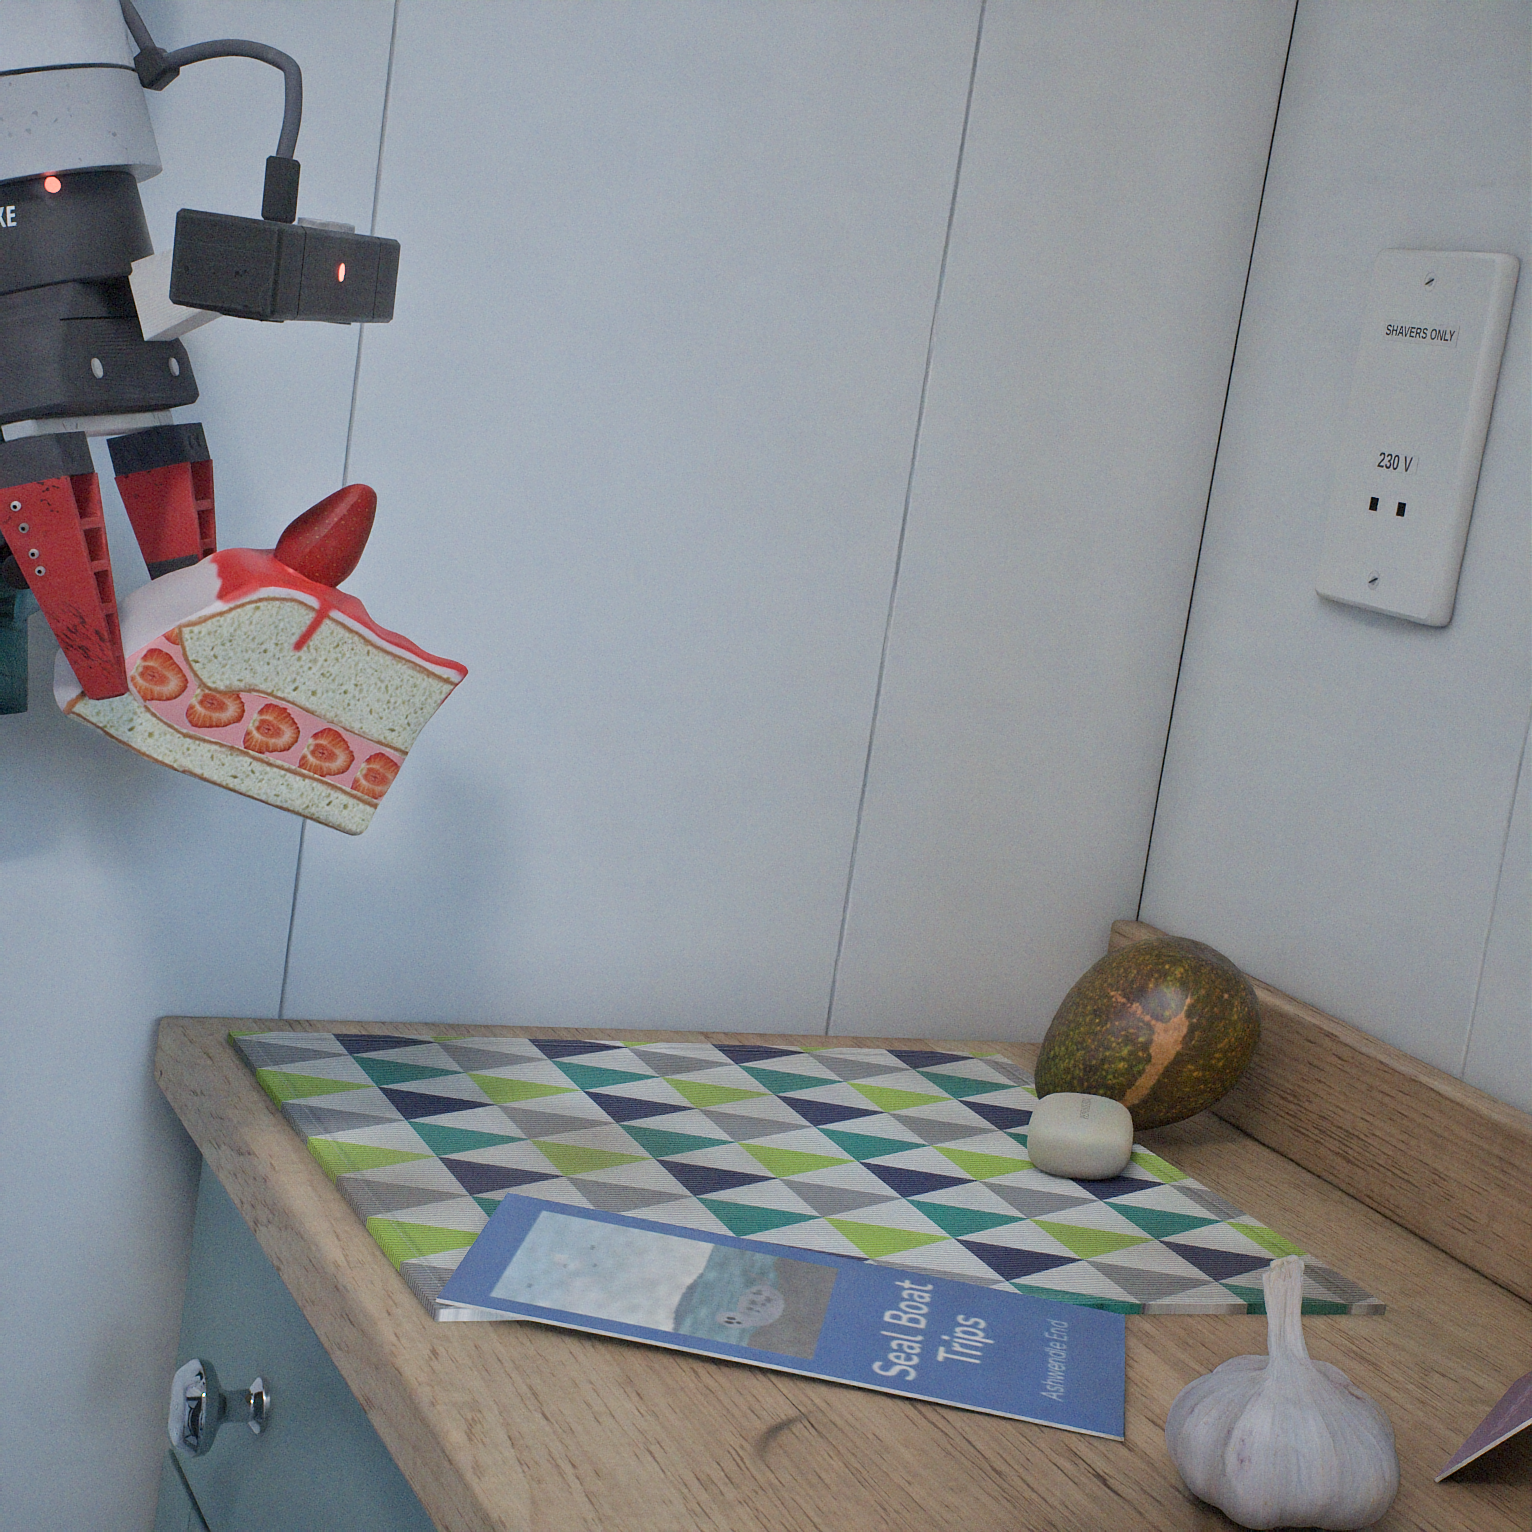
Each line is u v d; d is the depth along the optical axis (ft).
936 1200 3.445
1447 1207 3.581
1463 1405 3.063
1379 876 3.861
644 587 3.996
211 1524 3.638
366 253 2.849
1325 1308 3.283
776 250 3.970
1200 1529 2.628
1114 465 4.242
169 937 3.840
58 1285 3.881
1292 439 4.122
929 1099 3.887
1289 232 4.169
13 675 3.451
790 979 4.210
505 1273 2.964
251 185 3.682
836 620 4.120
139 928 3.822
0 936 3.755
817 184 3.974
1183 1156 3.841
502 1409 2.670
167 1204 3.915
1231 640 4.229
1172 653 4.346
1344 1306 3.292
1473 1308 3.391
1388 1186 3.691
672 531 3.995
